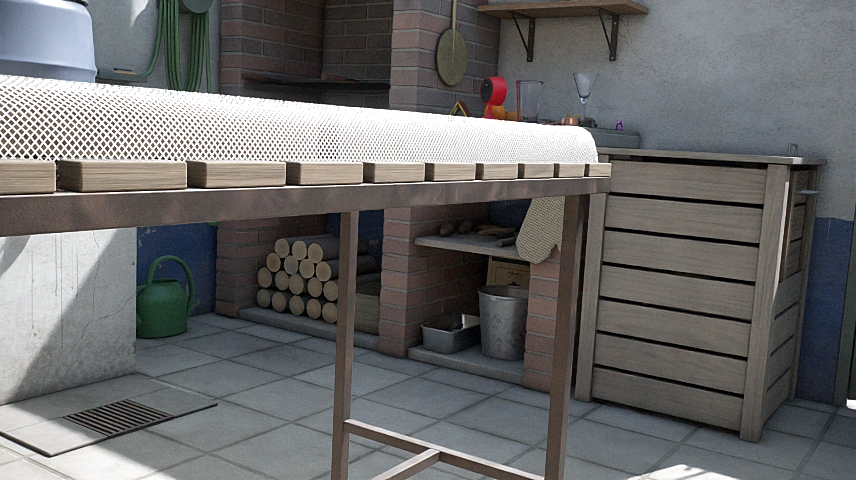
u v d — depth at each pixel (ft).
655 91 9.653
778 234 7.300
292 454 6.741
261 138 2.231
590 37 10.053
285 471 6.400
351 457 6.742
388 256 9.754
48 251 7.653
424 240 9.558
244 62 10.966
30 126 1.695
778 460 7.161
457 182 2.927
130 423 7.194
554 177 3.630
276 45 11.417
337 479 5.099
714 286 7.690
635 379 8.198
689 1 9.354
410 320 9.776
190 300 10.690
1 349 7.387
